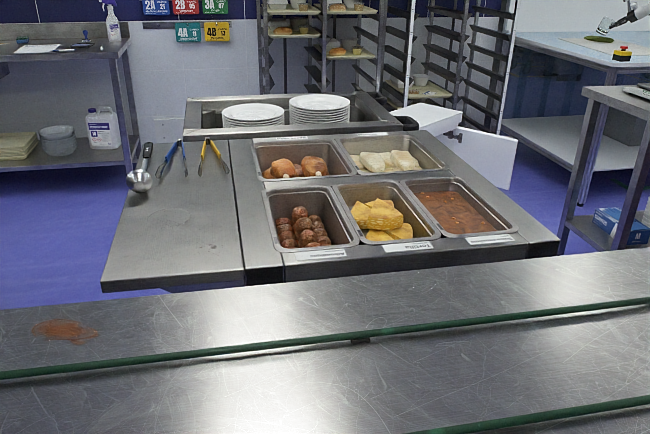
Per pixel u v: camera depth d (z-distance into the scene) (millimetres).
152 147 1600
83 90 3757
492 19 4084
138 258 1036
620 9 4188
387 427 673
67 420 677
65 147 3660
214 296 925
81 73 3706
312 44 3915
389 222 1199
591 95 2372
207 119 2134
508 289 952
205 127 2137
